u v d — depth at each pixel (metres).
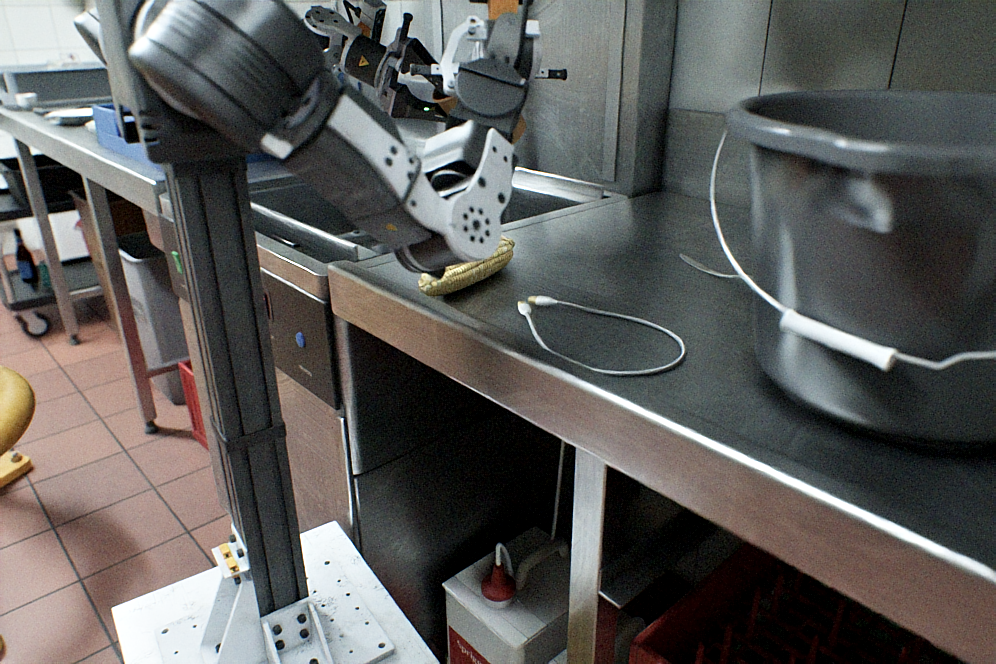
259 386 0.754
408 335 0.822
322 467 1.133
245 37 0.471
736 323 0.798
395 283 0.857
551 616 1.168
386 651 0.882
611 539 0.746
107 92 2.832
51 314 3.114
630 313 0.825
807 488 0.492
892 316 0.516
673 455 0.572
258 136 0.506
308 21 0.950
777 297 0.596
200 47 0.462
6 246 3.868
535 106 1.455
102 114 1.762
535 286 0.907
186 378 2.100
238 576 0.861
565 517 1.498
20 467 2.026
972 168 0.428
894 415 0.554
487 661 1.186
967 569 0.425
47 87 2.692
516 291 0.891
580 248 1.047
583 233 1.116
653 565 0.793
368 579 1.007
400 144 0.568
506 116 0.647
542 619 1.162
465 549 1.305
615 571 0.766
